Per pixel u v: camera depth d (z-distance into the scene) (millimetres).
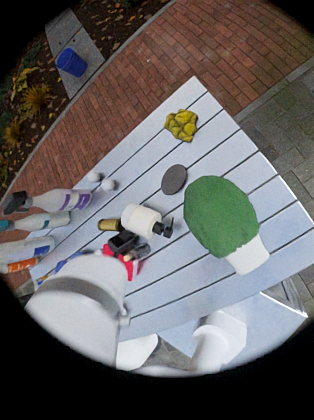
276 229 400
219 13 1243
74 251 647
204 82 1253
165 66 1392
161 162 529
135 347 1030
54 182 1824
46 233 725
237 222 407
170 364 1181
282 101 1045
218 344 397
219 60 1224
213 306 439
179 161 507
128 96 1512
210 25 1269
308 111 984
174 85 1345
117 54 1617
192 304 461
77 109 1767
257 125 1096
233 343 414
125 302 544
